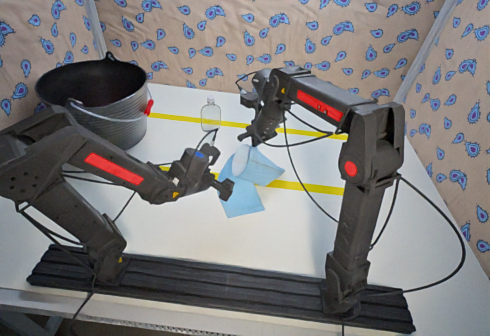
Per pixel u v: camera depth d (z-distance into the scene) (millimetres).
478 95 832
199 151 635
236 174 760
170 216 780
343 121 429
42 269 612
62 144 346
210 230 758
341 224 496
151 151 975
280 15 1080
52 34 946
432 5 1010
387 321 595
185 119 1138
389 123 431
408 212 869
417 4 1012
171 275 627
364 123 373
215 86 1318
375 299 627
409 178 988
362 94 1276
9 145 344
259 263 699
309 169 977
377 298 629
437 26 1029
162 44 1202
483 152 789
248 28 1124
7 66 792
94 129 828
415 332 611
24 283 615
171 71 1286
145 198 533
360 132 383
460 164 868
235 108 1235
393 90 1249
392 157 412
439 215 871
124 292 592
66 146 351
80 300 602
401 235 801
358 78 1226
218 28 1135
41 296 601
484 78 817
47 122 397
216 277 633
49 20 925
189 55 1225
